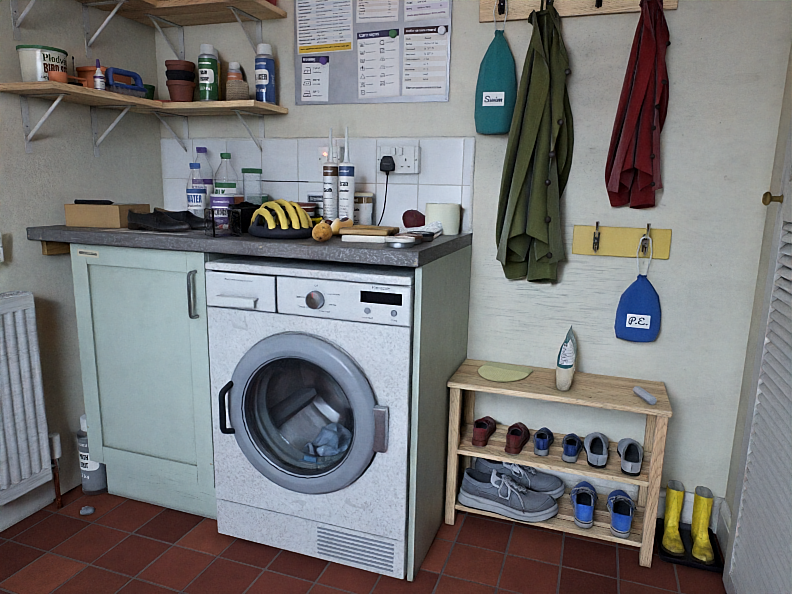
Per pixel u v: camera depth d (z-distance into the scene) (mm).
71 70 1859
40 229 1739
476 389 1717
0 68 1644
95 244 1717
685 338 1760
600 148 1743
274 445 1635
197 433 1712
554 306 1872
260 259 1640
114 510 1876
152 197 2241
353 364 1461
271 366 1617
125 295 1719
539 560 1673
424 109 1897
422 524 1610
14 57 1679
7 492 1666
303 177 2078
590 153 1755
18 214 1731
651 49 1561
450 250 1649
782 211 1346
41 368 1848
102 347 1787
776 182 1560
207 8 1903
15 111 1696
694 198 1684
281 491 1628
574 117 1751
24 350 1680
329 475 1522
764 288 1583
